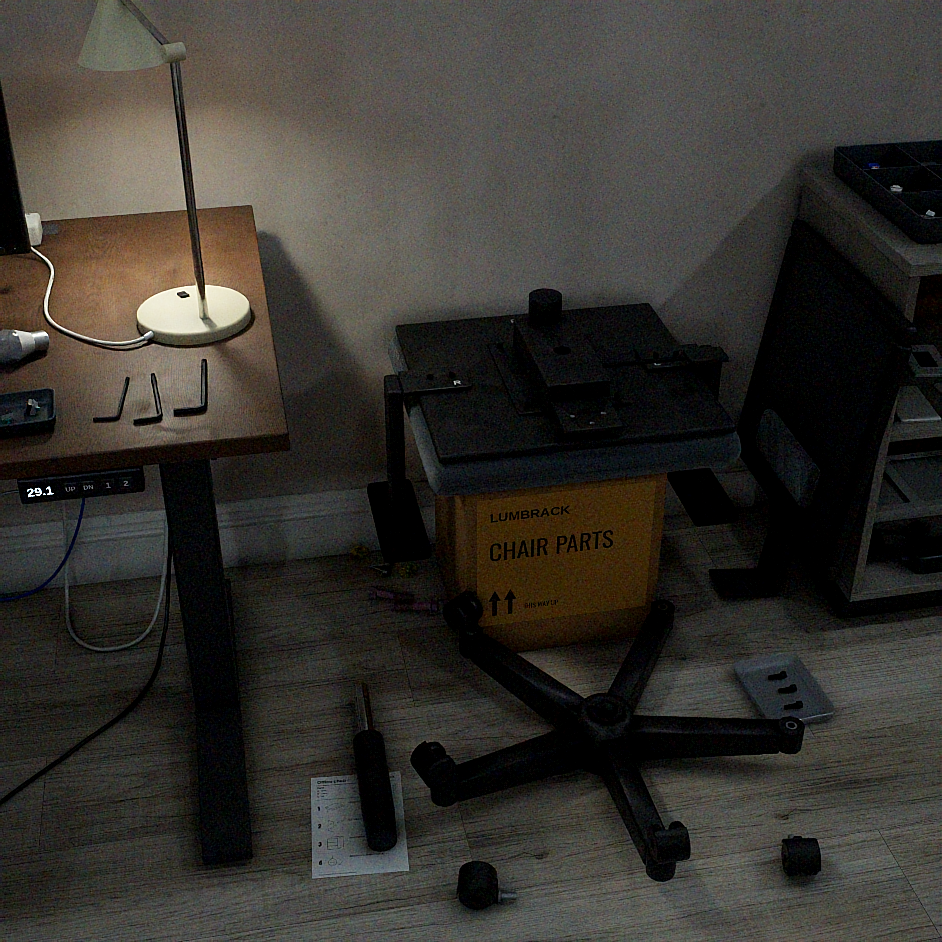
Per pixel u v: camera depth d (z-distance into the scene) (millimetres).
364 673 2311
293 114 2145
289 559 2585
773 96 2289
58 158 2108
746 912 1885
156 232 2052
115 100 2078
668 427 2039
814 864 1905
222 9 2038
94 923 1868
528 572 2265
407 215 2275
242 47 2074
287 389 2405
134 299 1853
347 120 2167
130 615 2444
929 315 2561
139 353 1719
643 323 2335
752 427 2536
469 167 2251
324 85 2130
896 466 2684
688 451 2040
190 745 2164
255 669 2320
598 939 1847
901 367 2042
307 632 2404
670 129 2285
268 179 2194
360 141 2190
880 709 2233
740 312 2506
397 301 2356
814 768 2120
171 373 1673
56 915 1880
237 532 2528
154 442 1535
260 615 2444
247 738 2178
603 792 2078
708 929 1861
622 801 1970
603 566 2290
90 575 2515
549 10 2137
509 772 2016
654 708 2237
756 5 2198
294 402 2422
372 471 2533
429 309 2376
